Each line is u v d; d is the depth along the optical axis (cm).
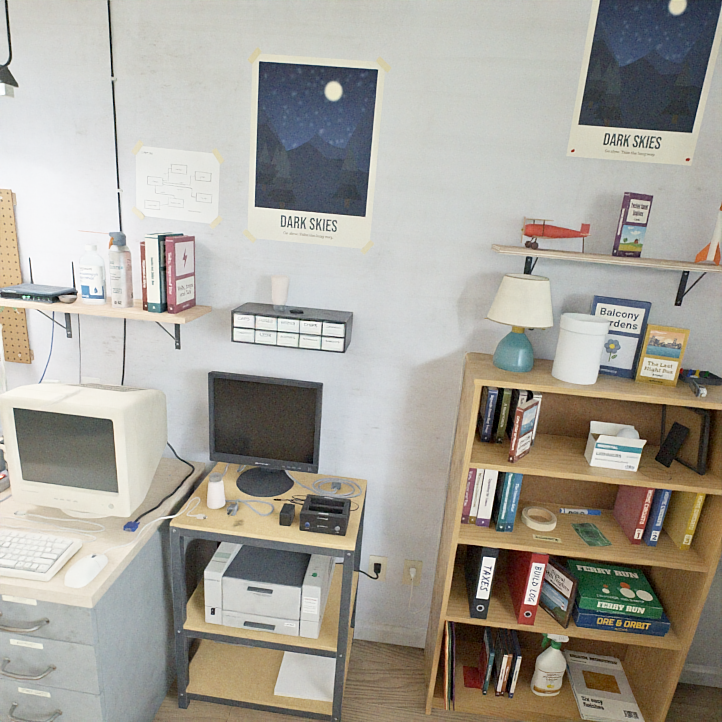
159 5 150.3
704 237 153.2
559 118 148.2
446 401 176.0
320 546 148.2
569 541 159.1
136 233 170.3
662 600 174.3
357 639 206.8
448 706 179.1
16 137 165.4
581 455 159.3
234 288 172.3
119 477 140.0
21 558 127.4
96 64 156.7
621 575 174.5
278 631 160.1
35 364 188.0
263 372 179.7
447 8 143.3
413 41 146.4
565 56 143.7
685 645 159.0
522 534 161.0
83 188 167.9
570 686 183.8
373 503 189.9
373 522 192.2
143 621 153.8
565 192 153.7
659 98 144.1
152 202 166.8
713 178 148.5
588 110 146.7
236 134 158.4
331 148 156.7
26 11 154.4
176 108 158.0
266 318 157.5
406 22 145.3
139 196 166.7
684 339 142.5
